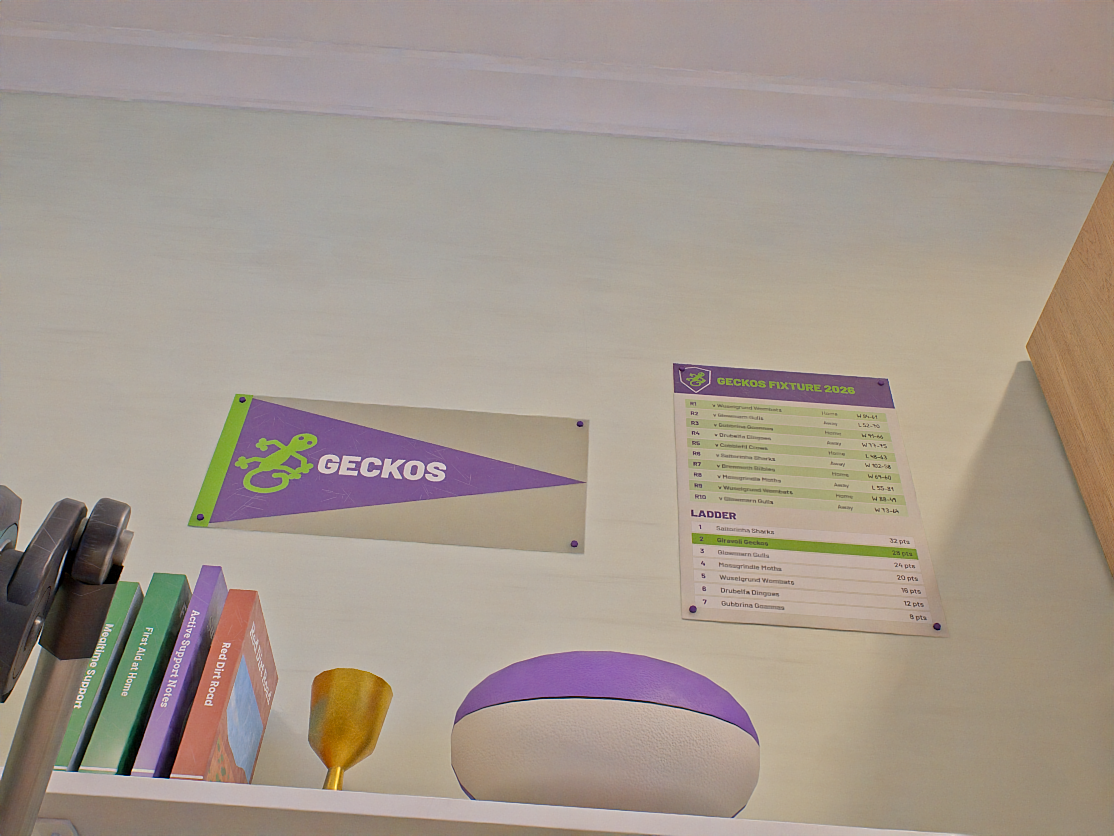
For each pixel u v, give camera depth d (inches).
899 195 72.49
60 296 60.88
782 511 52.62
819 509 52.84
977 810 42.55
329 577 48.60
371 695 39.09
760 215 70.02
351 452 53.80
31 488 51.23
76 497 50.99
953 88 75.80
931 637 48.08
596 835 32.44
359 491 52.08
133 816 33.03
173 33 75.43
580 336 60.86
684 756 35.65
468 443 54.66
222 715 35.87
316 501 51.51
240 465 52.83
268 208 67.70
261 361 58.08
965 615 49.00
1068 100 75.76
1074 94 75.70
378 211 68.10
